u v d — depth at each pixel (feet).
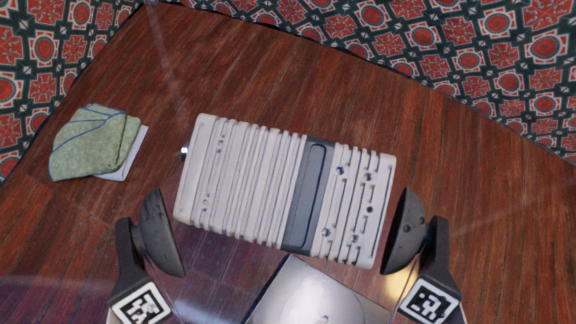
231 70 1.970
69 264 1.350
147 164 1.646
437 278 0.315
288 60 2.056
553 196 1.879
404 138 1.902
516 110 1.921
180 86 1.880
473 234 1.684
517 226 1.738
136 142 1.667
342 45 2.154
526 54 1.526
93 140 1.520
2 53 1.242
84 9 1.616
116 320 0.283
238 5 2.073
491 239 1.681
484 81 1.843
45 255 1.343
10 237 1.348
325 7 1.875
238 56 2.027
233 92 1.899
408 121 1.961
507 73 1.714
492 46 1.598
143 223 0.359
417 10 1.646
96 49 1.912
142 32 2.059
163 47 2.007
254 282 1.463
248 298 1.427
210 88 1.895
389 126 1.925
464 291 1.531
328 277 1.426
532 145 2.055
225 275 1.460
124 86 1.842
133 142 1.670
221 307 1.392
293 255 1.453
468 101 2.073
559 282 1.597
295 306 1.354
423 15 1.658
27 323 1.195
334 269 1.530
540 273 1.612
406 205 0.378
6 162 1.456
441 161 1.867
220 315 1.375
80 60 1.811
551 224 1.775
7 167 1.472
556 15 1.265
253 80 1.953
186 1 2.160
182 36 2.065
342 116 1.913
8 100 1.373
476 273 1.582
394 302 1.483
